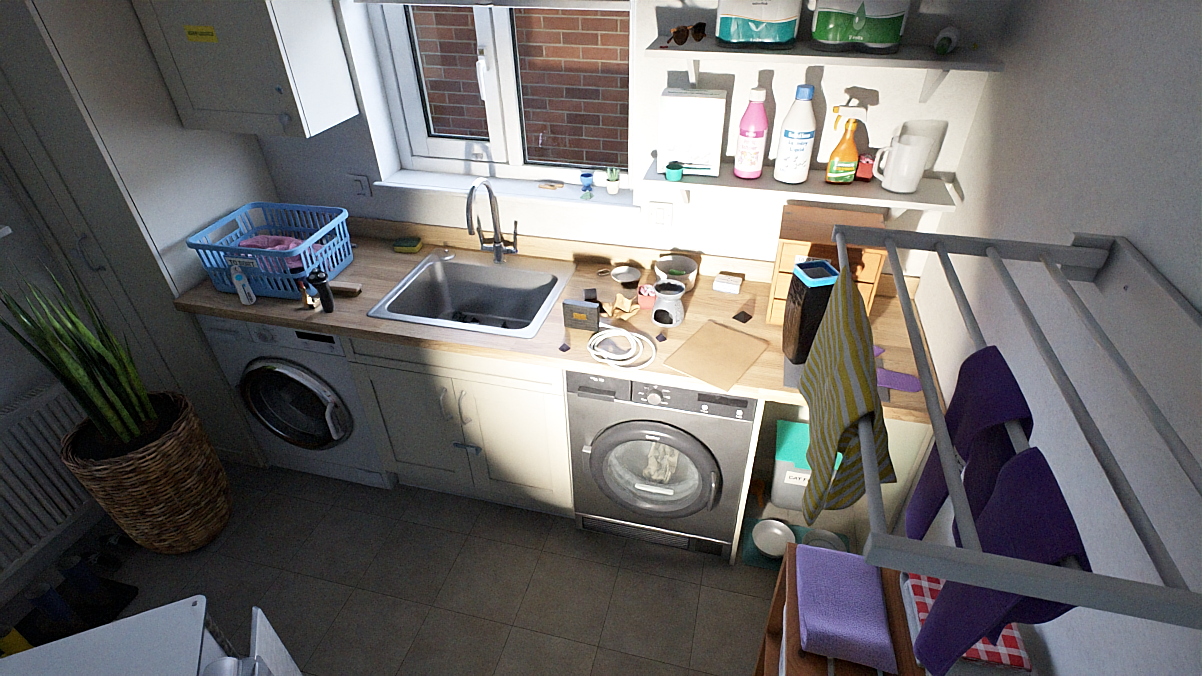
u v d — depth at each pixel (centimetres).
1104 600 49.2
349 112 214.8
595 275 222.9
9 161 194.4
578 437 207.1
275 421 241.6
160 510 208.2
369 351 207.9
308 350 215.2
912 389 169.2
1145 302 86.0
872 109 179.3
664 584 220.0
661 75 188.1
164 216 203.9
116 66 182.6
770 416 255.8
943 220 188.8
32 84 174.4
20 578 219.1
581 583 220.5
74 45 170.9
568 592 217.7
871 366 73.5
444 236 240.6
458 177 238.0
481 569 225.5
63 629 202.1
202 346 225.5
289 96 189.6
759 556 228.7
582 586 219.5
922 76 171.4
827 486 72.7
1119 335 94.1
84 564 202.6
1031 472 58.7
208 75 192.2
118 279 214.6
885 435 70.7
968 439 69.7
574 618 209.7
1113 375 94.2
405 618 210.2
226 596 217.4
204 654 119.1
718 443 192.9
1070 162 116.3
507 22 204.1
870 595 112.2
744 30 161.5
